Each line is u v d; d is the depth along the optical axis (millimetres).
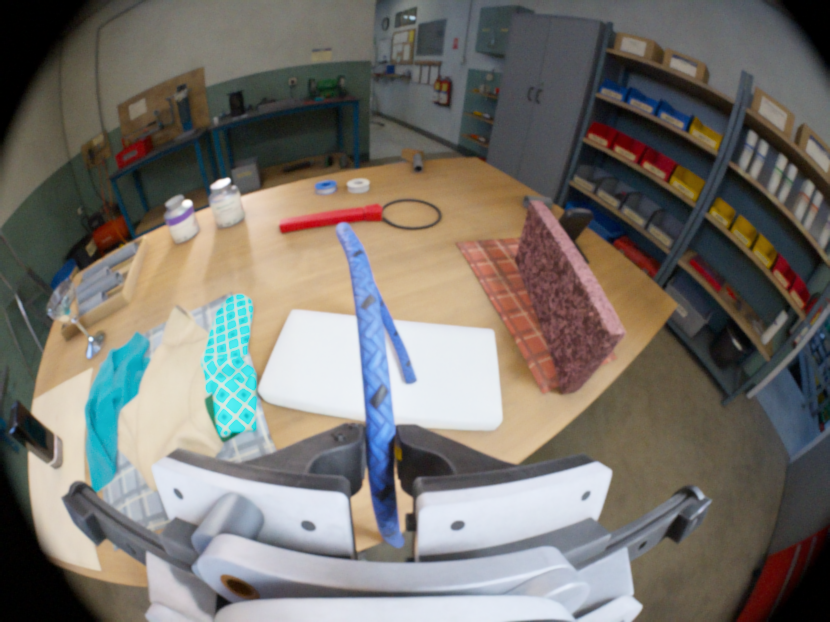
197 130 1619
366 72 2261
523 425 284
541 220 365
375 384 104
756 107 494
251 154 2246
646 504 811
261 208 554
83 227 1210
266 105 1849
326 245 470
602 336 238
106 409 176
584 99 1483
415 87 3844
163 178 1775
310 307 370
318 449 78
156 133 1442
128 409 186
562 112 1674
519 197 693
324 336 306
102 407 173
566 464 53
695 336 1401
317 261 438
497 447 265
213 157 1995
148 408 201
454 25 2550
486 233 542
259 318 346
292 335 302
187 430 198
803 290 616
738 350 1059
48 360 170
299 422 260
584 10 1275
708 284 1183
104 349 248
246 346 308
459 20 2440
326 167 2396
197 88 1446
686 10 582
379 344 113
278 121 2177
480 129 3062
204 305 346
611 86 1360
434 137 3938
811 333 610
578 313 281
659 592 478
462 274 447
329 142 2635
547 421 288
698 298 1453
